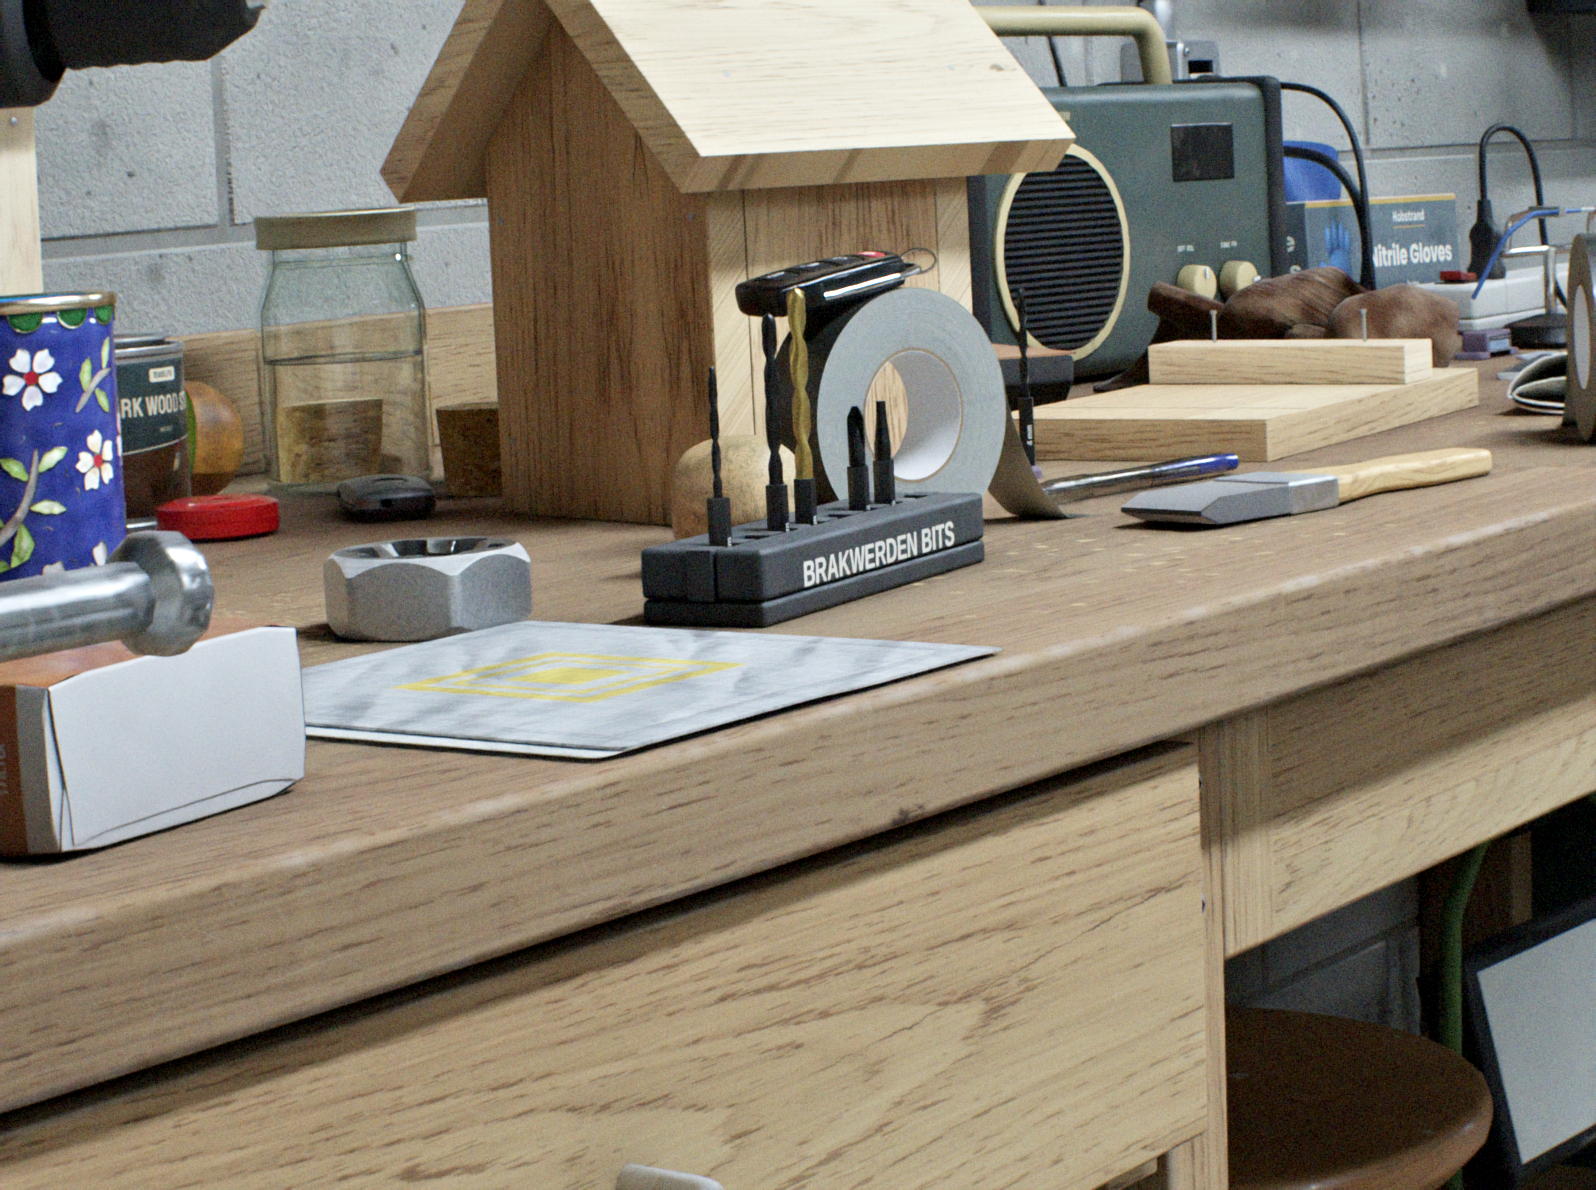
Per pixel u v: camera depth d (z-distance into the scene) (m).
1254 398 1.628
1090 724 1.032
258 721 0.824
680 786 0.875
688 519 1.202
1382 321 1.801
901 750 0.953
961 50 1.430
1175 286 2.066
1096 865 1.053
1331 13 2.628
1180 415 1.552
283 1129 0.775
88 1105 0.729
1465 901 2.387
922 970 0.980
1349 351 1.685
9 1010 0.697
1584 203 3.024
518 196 1.427
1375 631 1.180
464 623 1.086
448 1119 0.820
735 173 1.314
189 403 1.546
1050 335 1.978
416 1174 0.812
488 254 1.863
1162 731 1.066
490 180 1.439
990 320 1.931
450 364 1.811
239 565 1.318
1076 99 1.989
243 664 0.818
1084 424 1.562
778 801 0.908
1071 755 1.024
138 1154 0.739
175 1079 0.749
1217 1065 1.155
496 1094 0.834
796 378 1.141
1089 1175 1.058
